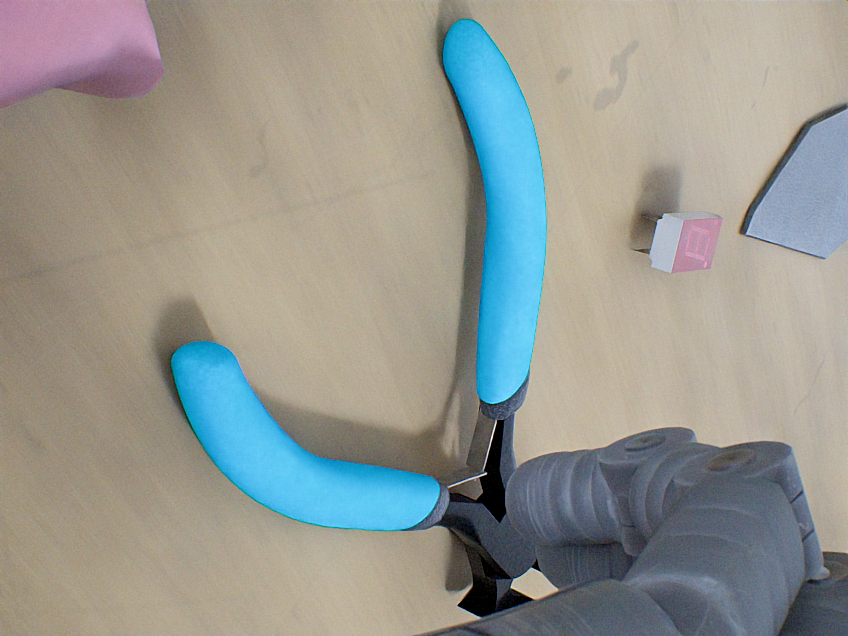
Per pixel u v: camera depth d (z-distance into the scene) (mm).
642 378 439
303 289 321
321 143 313
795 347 509
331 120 313
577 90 375
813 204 485
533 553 390
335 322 332
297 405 330
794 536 197
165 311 294
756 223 460
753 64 436
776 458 203
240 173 299
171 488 309
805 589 215
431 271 352
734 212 452
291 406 329
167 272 292
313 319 326
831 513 571
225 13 285
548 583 431
